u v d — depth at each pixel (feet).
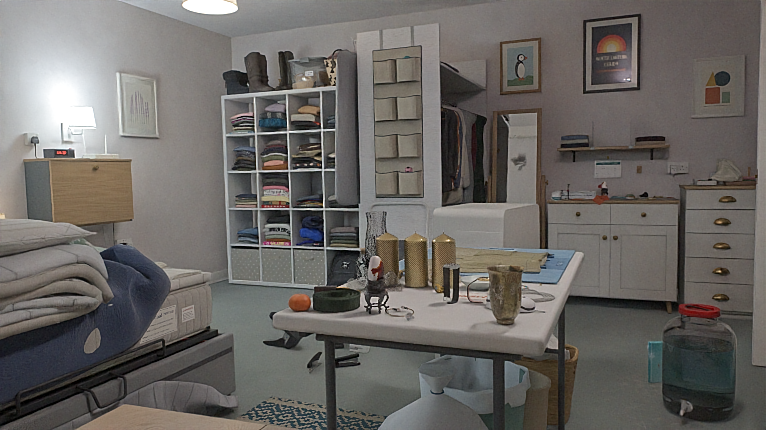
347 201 12.806
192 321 8.123
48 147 13.192
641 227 13.381
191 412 7.901
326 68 16.415
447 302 4.559
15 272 5.448
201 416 5.570
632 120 14.699
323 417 8.130
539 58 15.395
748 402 8.351
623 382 9.225
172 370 7.589
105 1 14.605
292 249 17.158
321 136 16.496
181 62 17.126
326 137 16.678
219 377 8.476
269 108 17.223
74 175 12.873
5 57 12.259
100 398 6.545
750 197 12.478
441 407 4.767
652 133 14.543
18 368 5.737
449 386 6.510
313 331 4.223
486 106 16.017
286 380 9.623
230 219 18.032
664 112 14.402
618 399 8.555
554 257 6.602
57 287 5.855
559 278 5.392
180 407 7.704
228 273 18.123
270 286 17.629
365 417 8.098
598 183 15.128
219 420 5.471
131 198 14.370
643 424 7.710
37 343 5.947
